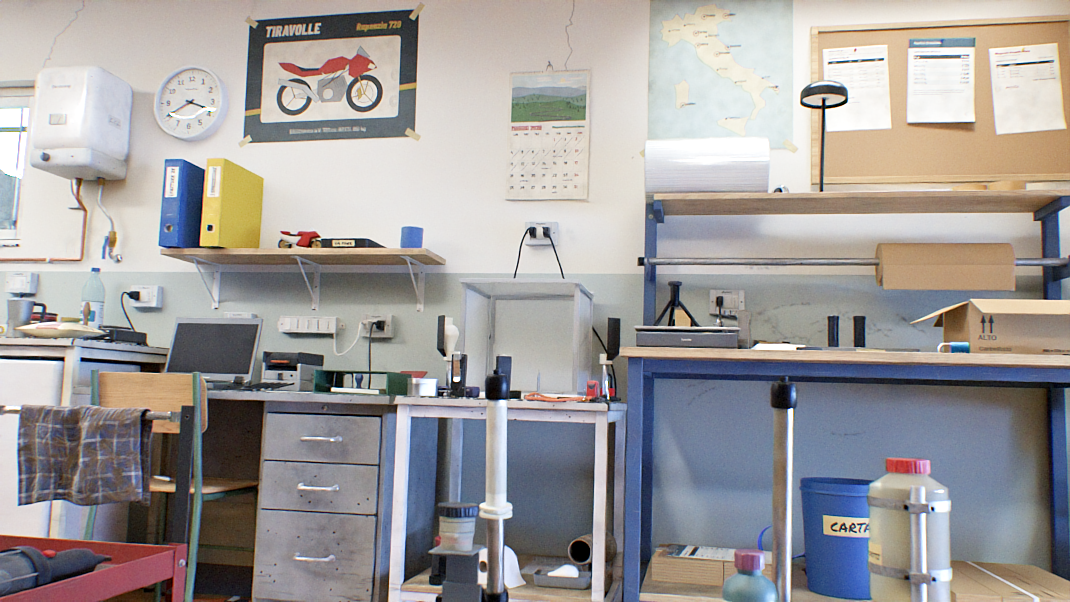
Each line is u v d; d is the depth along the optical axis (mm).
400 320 3238
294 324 3275
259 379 3315
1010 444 2816
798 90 3065
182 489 1459
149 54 3560
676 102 3136
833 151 3009
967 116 2936
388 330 3205
